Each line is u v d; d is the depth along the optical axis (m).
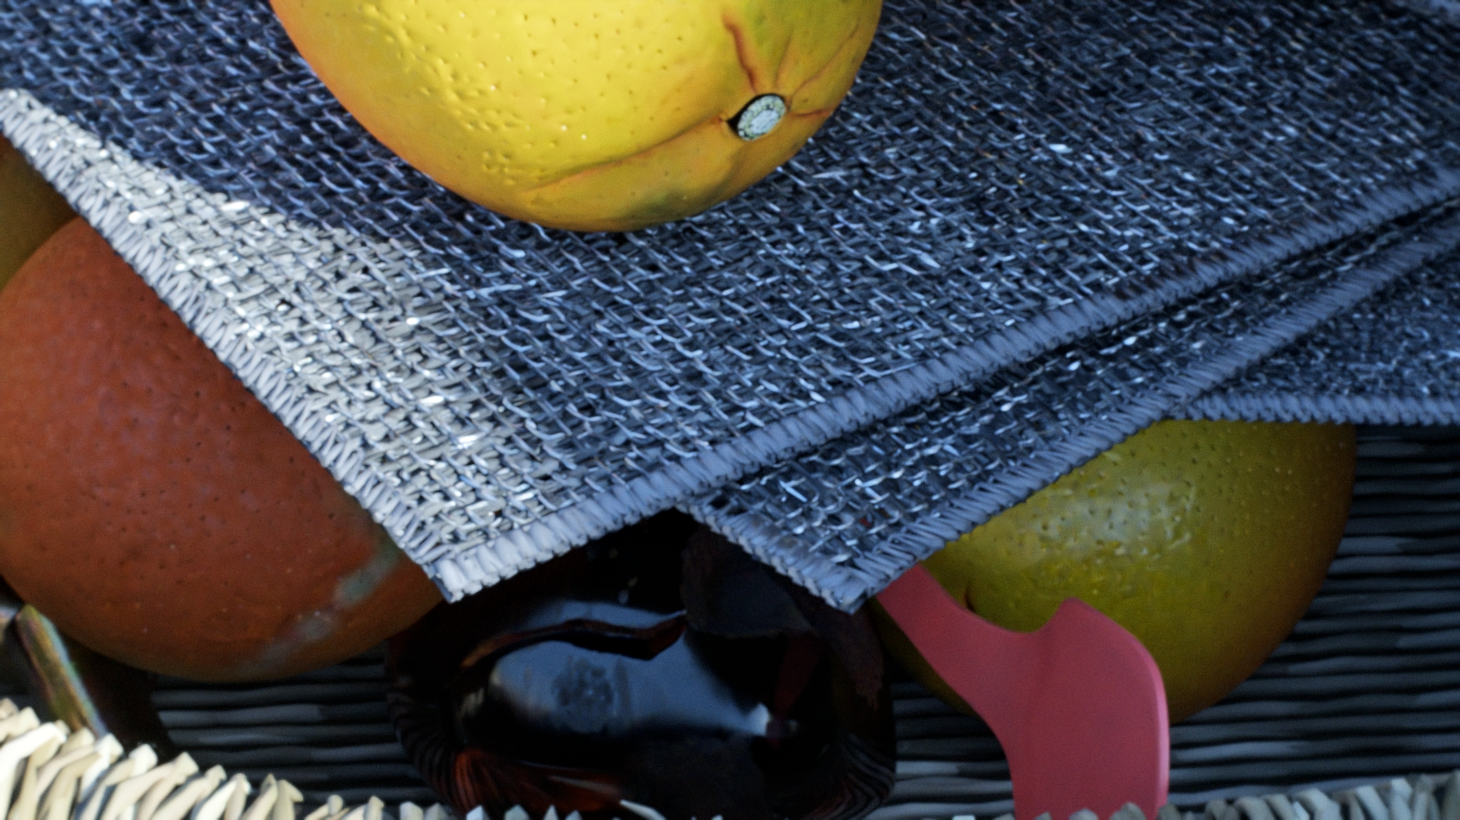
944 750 0.568
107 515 0.494
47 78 0.471
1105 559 0.526
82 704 0.542
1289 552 0.539
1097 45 0.505
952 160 0.477
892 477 0.431
